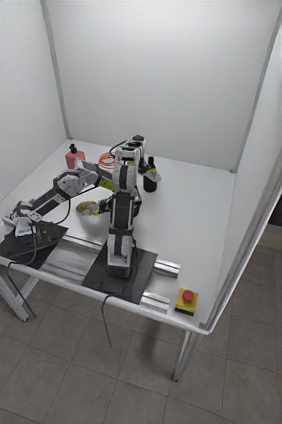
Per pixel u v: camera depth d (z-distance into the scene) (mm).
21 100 1317
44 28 1327
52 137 1644
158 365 1575
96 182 960
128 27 1231
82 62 1425
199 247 1159
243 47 1131
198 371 1550
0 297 1869
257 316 1800
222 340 1685
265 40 1086
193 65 1254
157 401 1434
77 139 1798
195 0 1076
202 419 1380
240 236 766
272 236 2061
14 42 1175
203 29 1136
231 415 1396
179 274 1061
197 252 1139
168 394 1460
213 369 1557
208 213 1310
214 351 1635
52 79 1502
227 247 1030
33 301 1858
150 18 1175
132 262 999
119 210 913
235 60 1177
